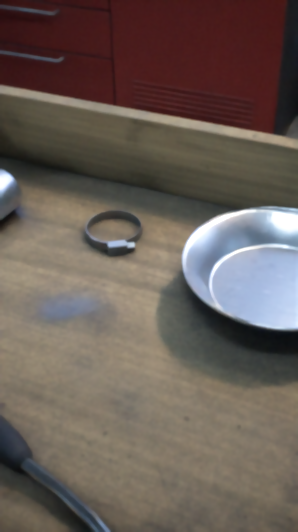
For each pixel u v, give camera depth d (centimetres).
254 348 49.1
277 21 209.0
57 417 44.1
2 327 51.1
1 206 60.5
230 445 42.2
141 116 63.3
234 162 61.4
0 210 60.5
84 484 40.0
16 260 57.9
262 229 57.2
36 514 38.4
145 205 64.9
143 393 45.7
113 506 38.8
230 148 60.8
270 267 54.7
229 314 46.7
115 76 244.3
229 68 224.4
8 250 59.1
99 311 52.5
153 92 241.6
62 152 69.2
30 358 48.4
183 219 62.9
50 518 38.2
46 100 66.5
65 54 247.8
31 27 247.3
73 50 245.4
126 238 60.5
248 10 210.8
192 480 40.1
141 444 42.3
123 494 39.4
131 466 41.0
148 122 62.8
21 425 43.5
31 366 47.8
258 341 49.7
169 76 235.3
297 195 60.6
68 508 38.7
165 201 65.5
